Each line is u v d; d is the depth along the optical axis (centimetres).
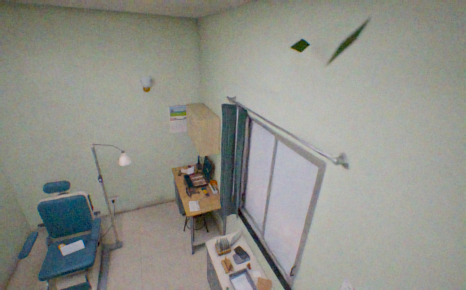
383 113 88.3
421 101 75.9
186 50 306.3
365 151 97.8
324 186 123.9
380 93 88.3
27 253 208.6
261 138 198.7
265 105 169.9
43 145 285.8
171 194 398.6
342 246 117.8
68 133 291.4
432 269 79.9
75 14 244.7
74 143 299.4
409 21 75.9
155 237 329.5
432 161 75.3
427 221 79.2
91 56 266.4
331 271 128.1
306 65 123.9
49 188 224.9
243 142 224.2
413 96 77.9
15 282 261.5
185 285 266.3
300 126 135.7
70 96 275.0
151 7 216.8
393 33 81.0
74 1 200.9
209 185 325.7
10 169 282.4
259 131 200.4
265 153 195.8
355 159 103.1
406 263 88.1
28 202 307.7
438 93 71.3
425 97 74.7
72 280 240.7
